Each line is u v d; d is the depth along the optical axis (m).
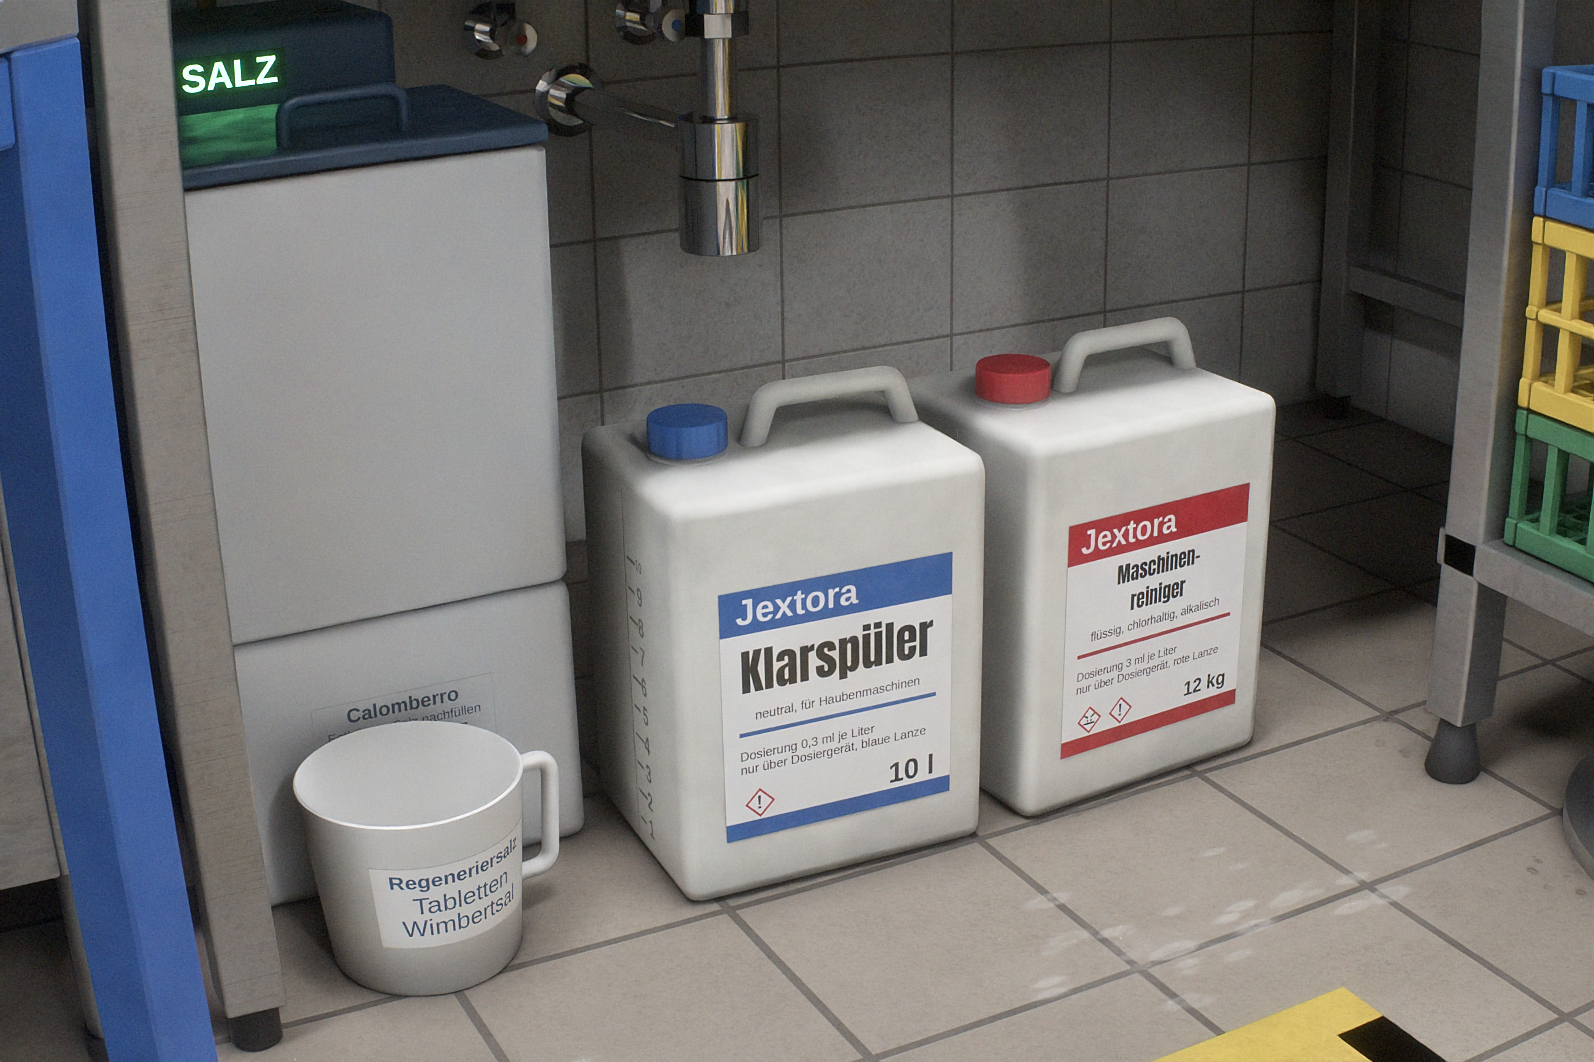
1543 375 1.414
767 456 1.369
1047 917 1.369
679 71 1.928
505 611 1.389
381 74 1.474
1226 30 2.222
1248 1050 1.215
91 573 0.578
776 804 1.383
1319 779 1.546
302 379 1.268
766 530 1.313
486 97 1.843
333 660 1.337
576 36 1.866
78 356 0.561
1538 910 1.353
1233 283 2.337
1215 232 2.301
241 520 1.276
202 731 1.132
